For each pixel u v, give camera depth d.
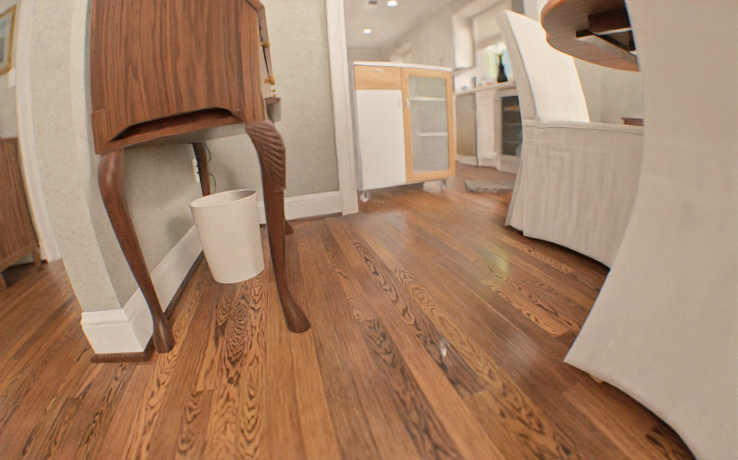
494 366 0.513
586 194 0.812
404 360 0.565
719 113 0.172
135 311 0.568
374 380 0.519
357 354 0.594
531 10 1.653
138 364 0.528
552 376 0.453
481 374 0.499
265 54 0.785
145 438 0.346
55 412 0.324
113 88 0.437
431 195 1.956
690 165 0.237
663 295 0.293
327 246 1.205
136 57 0.435
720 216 0.199
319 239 1.290
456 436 0.378
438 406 0.443
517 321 0.636
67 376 0.432
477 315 0.684
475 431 0.380
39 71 0.322
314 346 0.625
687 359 0.234
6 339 0.476
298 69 1.369
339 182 1.585
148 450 0.325
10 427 0.228
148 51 0.440
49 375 0.414
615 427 0.302
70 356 0.500
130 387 0.455
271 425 0.418
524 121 1.021
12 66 0.770
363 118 1.711
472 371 0.511
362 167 1.795
